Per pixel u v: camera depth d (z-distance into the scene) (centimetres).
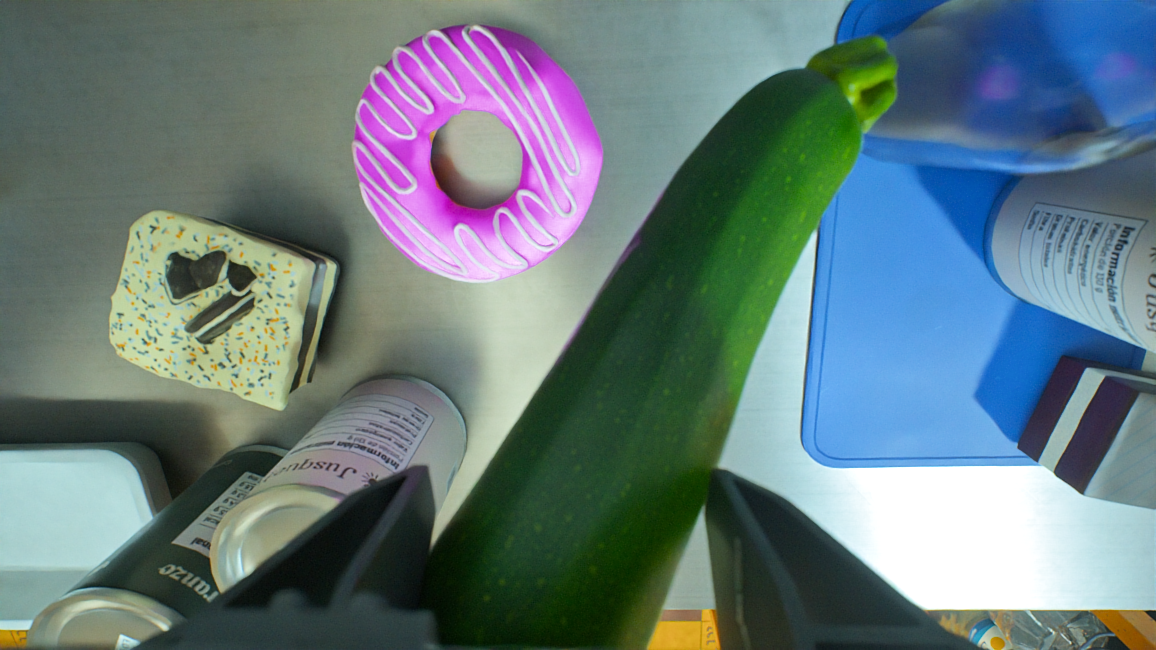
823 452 30.1
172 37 25.4
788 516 10.4
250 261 24.1
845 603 9.8
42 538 34.0
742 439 30.3
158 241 23.7
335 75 25.6
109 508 33.1
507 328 29.0
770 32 24.3
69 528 33.7
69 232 28.4
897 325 27.7
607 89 25.2
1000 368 28.2
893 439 29.6
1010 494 30.6
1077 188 21.9
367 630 5.5
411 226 23.9
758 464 30.7
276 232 28.0
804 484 31.0
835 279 27.2
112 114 26.6
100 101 26.4
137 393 31.1
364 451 23.2
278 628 5.5
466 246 23.9
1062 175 23.0
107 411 31.5
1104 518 30.8
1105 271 20.0
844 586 9.7
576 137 22.7
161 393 31.0
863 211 26.2
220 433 31.7
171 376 26.1
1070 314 23.2
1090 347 27.6
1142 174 19.9
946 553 31.9
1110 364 27.9
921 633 8.4
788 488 31.1
